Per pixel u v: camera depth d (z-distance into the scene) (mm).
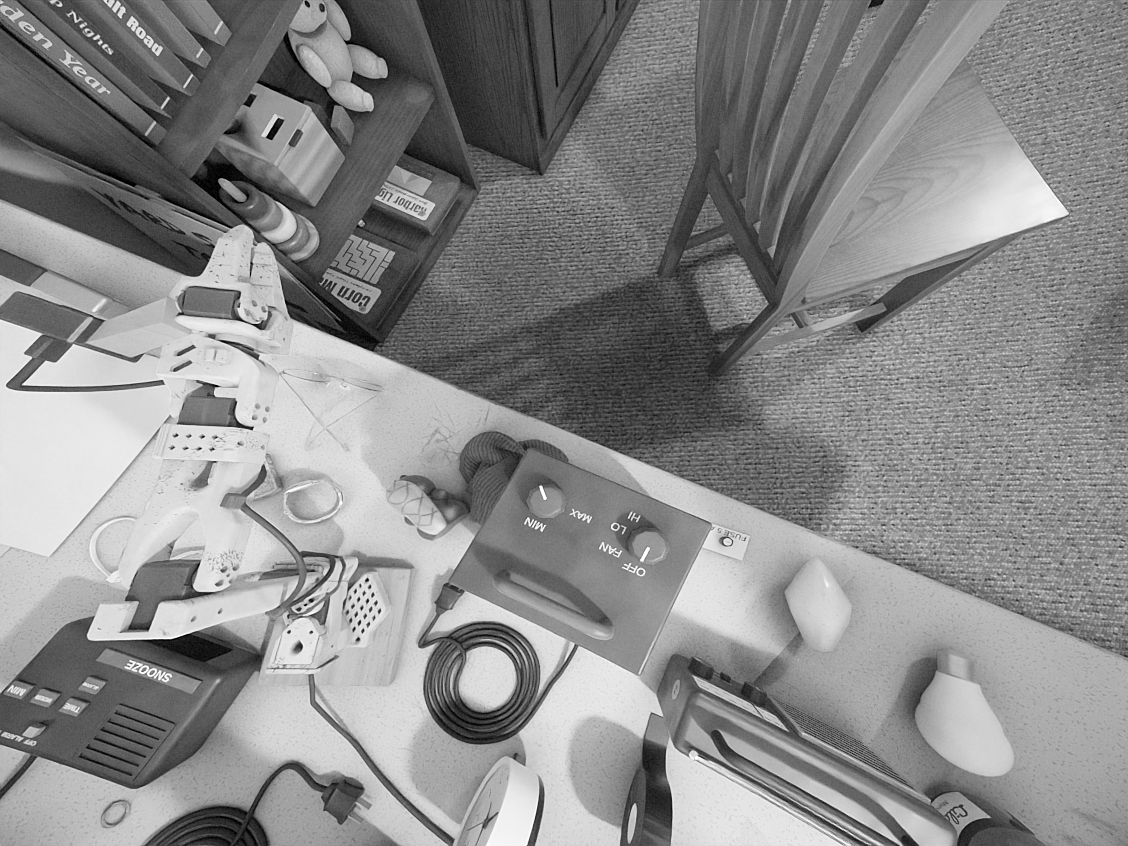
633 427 1367
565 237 1501
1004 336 1368
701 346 1407
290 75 1183
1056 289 1387
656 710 549
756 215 935
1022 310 1380
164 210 871
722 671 554
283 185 1081
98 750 516
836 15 532
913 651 551
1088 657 547
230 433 357
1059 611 1232
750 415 1357
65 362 666
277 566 483
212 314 360
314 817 549
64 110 693
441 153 1379
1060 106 1486
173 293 363
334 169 1126
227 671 532
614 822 533
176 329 363
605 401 1387
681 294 1443
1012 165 936
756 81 715
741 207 976
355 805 546
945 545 1267
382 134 1149
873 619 558
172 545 370
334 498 616
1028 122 1483
